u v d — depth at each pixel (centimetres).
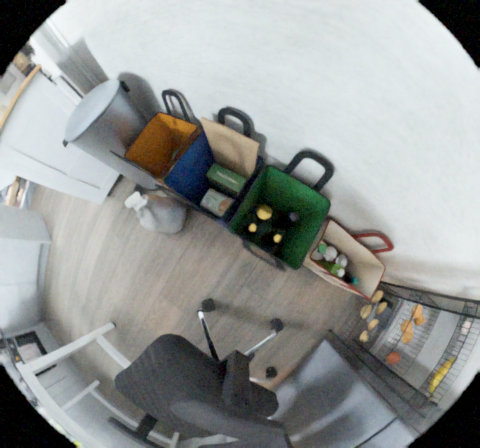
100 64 26.3
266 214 68.1
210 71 24.0
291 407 41.1
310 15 6.4
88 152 36.5
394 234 33.9
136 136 47.1
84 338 43.8
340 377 38.6
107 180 73.6
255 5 7.2
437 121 6.6
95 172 62.3
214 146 49.9
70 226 84.9
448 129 5.6
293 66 15.9
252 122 35.3
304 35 9.9
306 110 23.1
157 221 55.8
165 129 55.8
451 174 8.9
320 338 73.4
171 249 82.2
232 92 28.2
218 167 61.3
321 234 50.7
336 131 23.0
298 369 64.8
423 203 18.3
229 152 47.9
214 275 80.2
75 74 43.3
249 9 8.1
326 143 27.4
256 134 39.2
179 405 12.2
